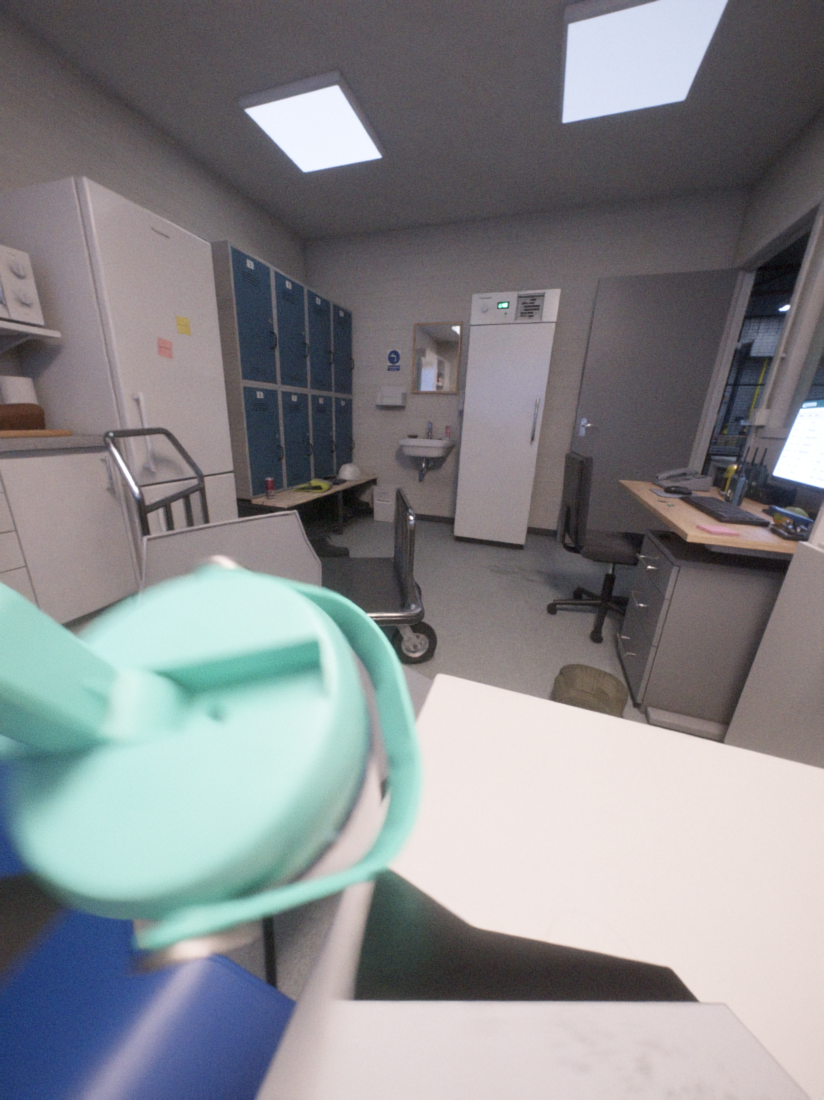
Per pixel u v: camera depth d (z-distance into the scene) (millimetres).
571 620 2090
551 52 1687
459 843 284
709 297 2644
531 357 2735
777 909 252
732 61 1697
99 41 1714
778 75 1756
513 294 2664
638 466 3069
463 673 1620
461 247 3211
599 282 2824
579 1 1479
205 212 2600
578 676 1361
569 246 2968
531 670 1656
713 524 1260
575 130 2130
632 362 2892
